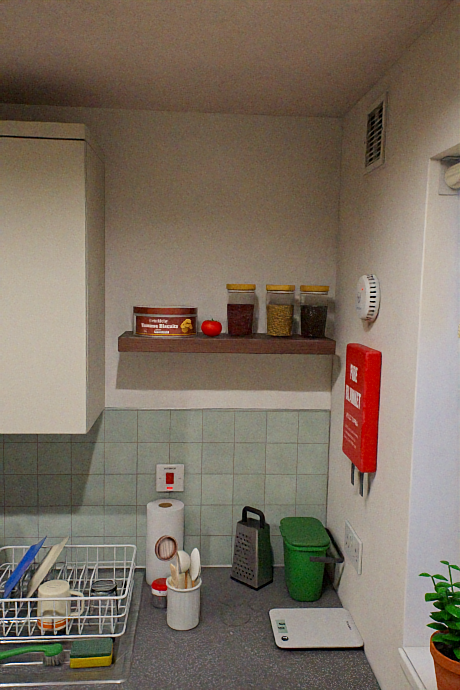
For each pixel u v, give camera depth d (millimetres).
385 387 1383
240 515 1926
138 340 1653
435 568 1245
